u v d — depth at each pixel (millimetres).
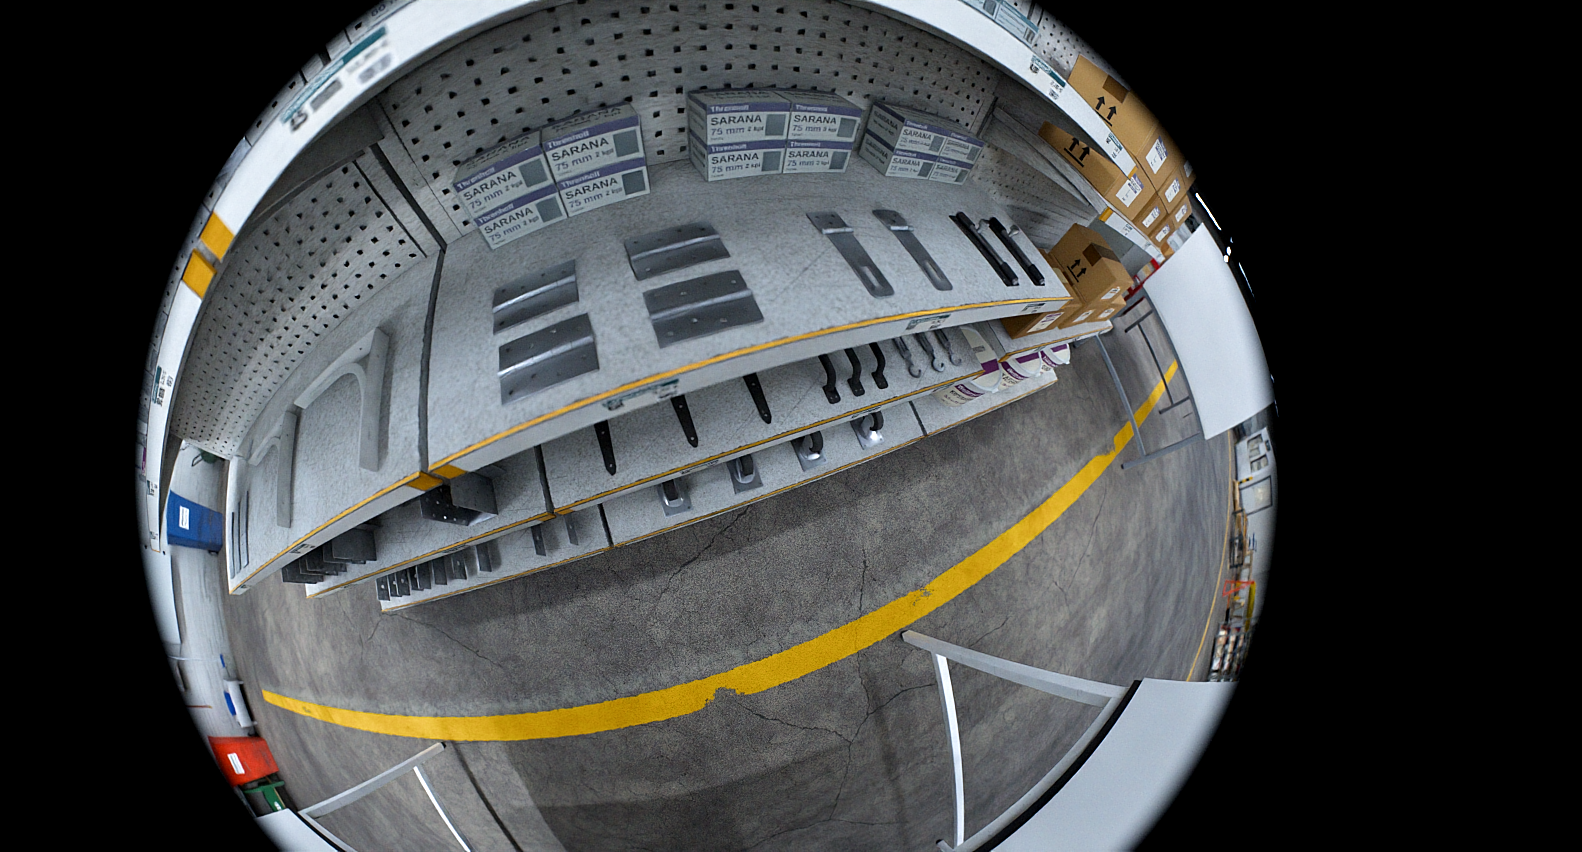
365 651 935
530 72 176
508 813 792
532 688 947
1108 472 1089
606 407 300
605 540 920
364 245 264
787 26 172
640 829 807
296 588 975
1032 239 662
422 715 886
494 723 905
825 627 995
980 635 958
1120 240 475
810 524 1072
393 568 557
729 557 1053
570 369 294
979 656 590
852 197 361
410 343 315
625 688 956
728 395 634
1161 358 1373
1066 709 808
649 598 1025
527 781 846
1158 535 967
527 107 223
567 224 349
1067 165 191
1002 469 1104
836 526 1069
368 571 553
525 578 1037
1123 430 1150
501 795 817
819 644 983
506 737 893
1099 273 384
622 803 840
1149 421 1172
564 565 1049
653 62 216
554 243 340
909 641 917
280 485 252
